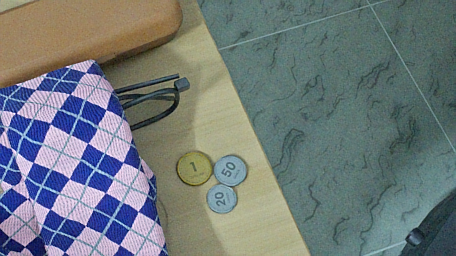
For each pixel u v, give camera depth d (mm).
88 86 393
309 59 1140
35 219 382
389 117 1097
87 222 374
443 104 1113
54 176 378
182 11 480
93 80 398
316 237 1002
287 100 1103
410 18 1187
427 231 895
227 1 1186
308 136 1076
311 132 1079
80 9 430
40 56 413
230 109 447
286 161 1055
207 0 1185
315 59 1141
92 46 421
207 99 449
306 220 1013
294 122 1086
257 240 408
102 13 429
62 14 427
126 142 386
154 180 405
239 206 417
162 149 432
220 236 408
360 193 1036
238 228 411
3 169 379
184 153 431
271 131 1077
